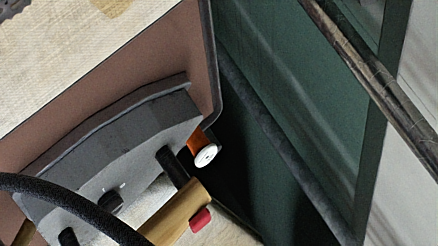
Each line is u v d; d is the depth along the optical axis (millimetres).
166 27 874
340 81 1202
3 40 697
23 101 768
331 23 891
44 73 760
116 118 899
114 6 759
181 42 912
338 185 1444
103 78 862
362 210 1389
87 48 776
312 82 1306
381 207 1309
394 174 1195
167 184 1096
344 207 1475
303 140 1494
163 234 882
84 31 757
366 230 1430
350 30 886
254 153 1859
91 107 883
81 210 584
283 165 1695
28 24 703
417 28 927
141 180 943
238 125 1863
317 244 1764
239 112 1798
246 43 1510
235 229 1352
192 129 941
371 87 866
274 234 2086
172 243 892
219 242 1337
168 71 934
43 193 616
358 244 1345
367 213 1374
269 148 1726
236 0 1440
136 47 863
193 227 887
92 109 887
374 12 1000
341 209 1497
